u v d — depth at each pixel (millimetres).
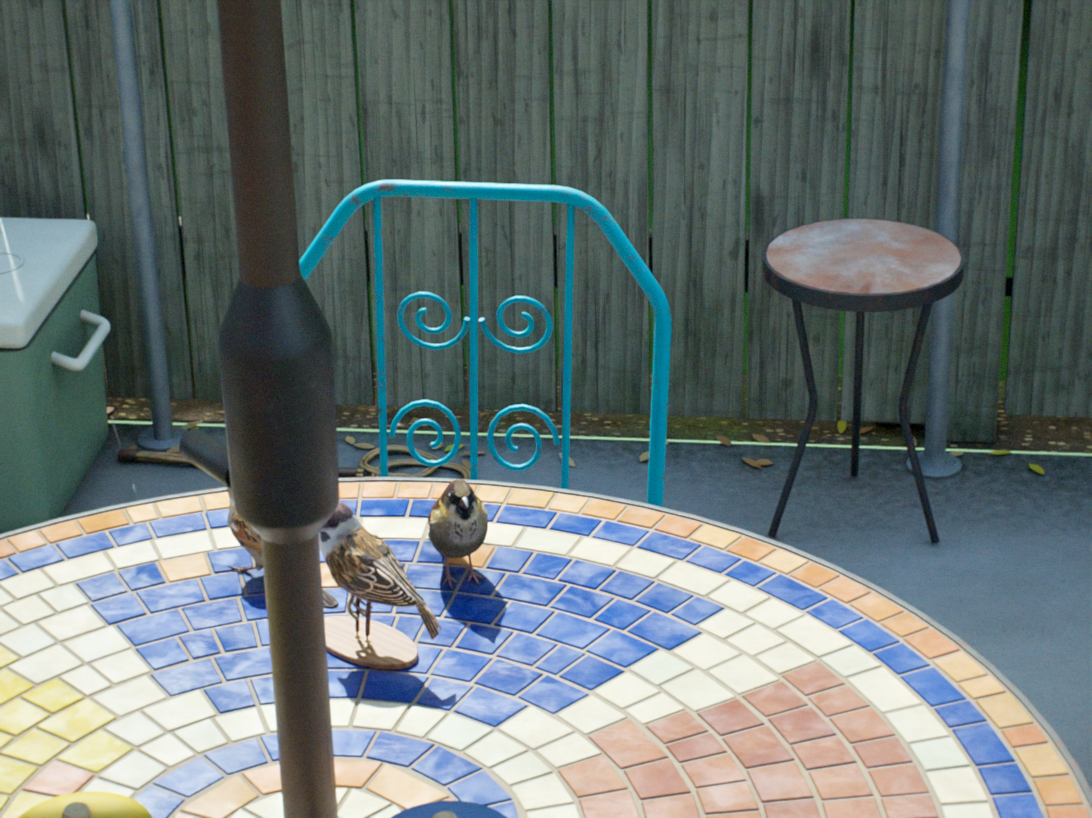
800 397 3903
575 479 3825
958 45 3529
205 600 2062
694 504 3745
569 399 2454
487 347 3929
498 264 3865
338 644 1983
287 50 3752
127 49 3679
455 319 3914
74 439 3797
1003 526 3664
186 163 3851
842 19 3631
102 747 1870
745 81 3689
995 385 3854
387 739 1871
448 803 1667
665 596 2049
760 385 3902
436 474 3850
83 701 1927
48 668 1971
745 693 1919
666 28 3668
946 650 1965
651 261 3849
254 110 1497
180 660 1977
